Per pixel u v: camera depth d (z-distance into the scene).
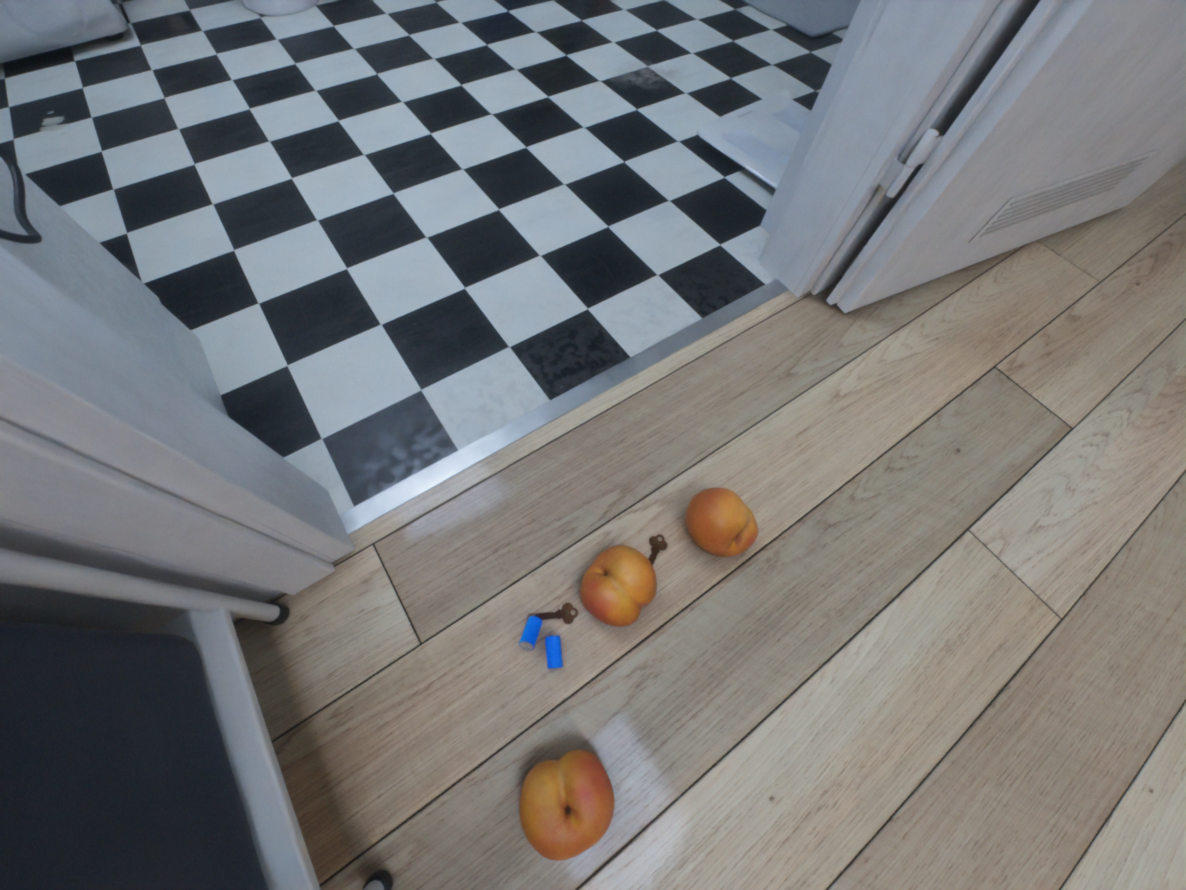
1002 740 0.482
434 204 0.853
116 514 0.289
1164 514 0.612
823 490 0.611
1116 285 0.823
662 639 0.519
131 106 0.976
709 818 0.444
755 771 0.463
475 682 0.492
